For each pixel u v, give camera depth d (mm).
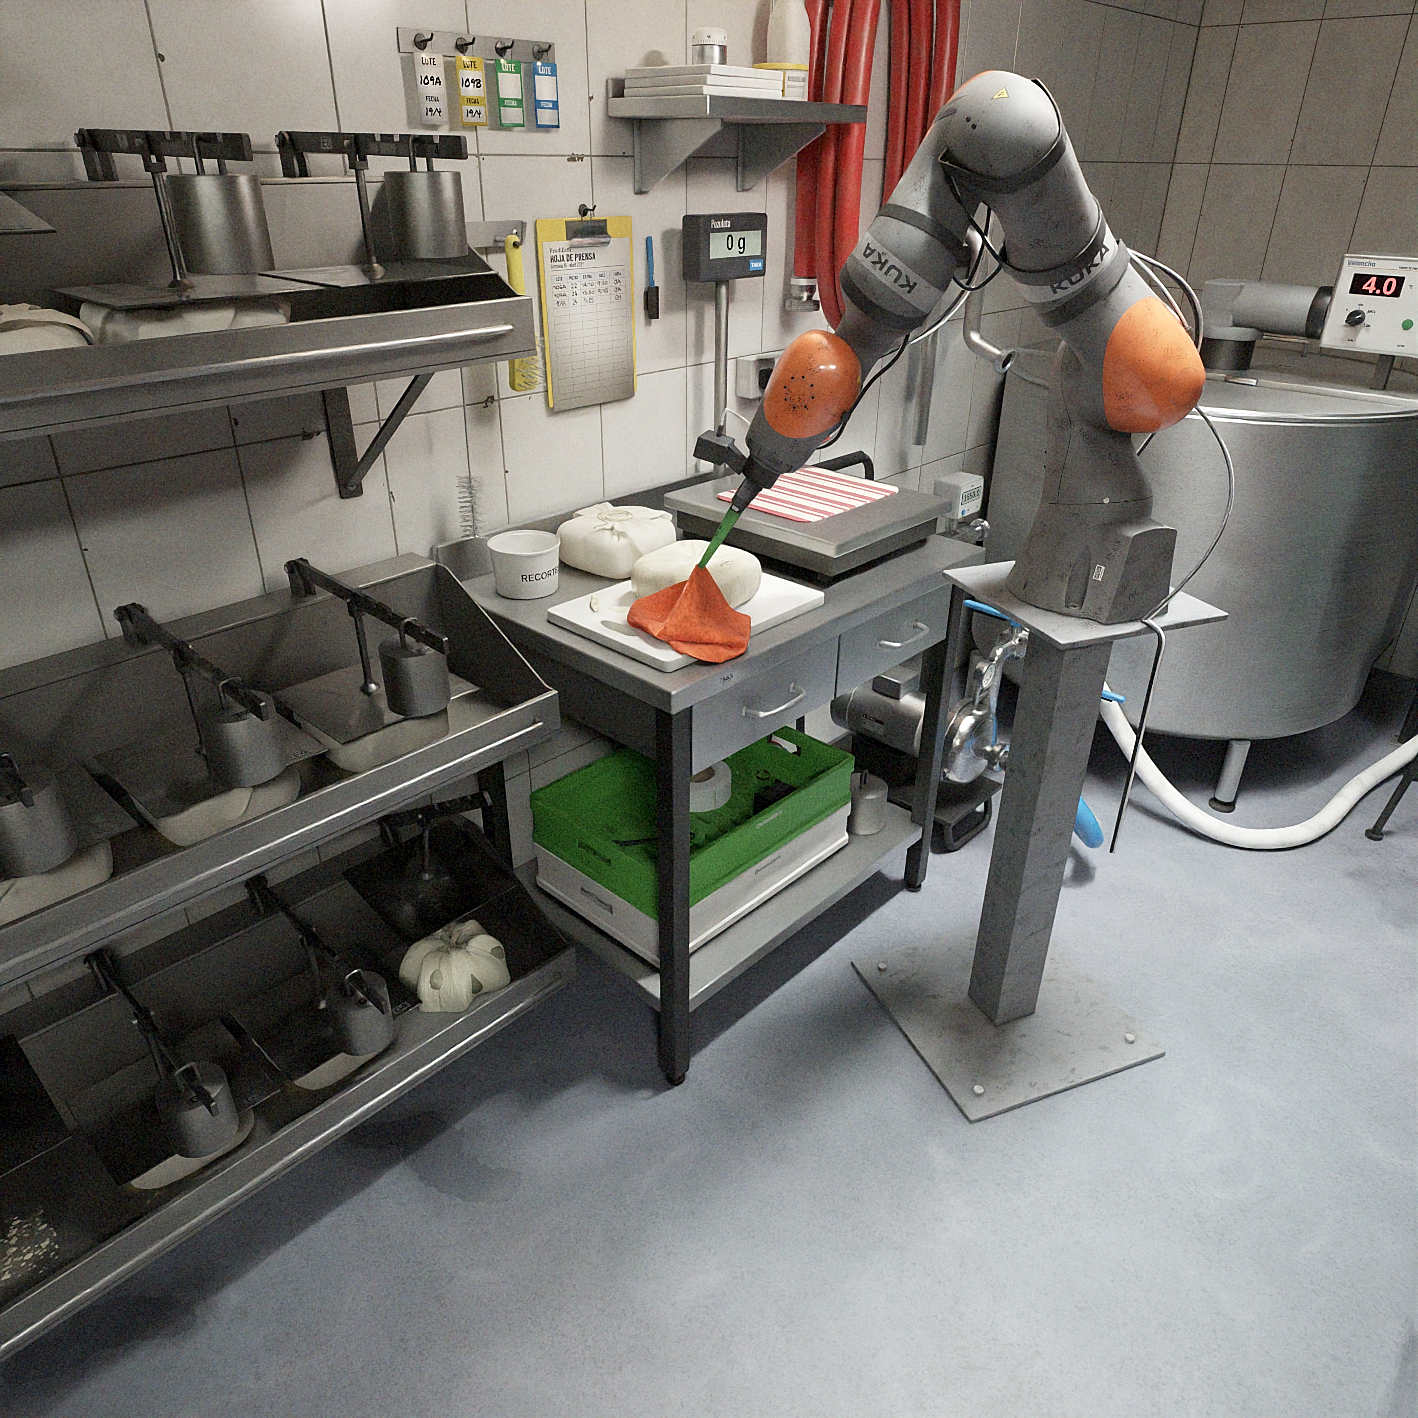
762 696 1774
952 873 2609
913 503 2107
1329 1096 1998
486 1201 1778
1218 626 2643
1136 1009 2198
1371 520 2535
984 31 2581
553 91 1748
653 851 2132
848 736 2989
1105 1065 2045
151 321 1173
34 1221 1522
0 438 1018
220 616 1607
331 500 1723
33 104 1266
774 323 2372
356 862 1944
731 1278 1661
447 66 1624
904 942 2378
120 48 1311
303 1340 1566
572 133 1826
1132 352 1452
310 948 1714
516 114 1713
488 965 1915
